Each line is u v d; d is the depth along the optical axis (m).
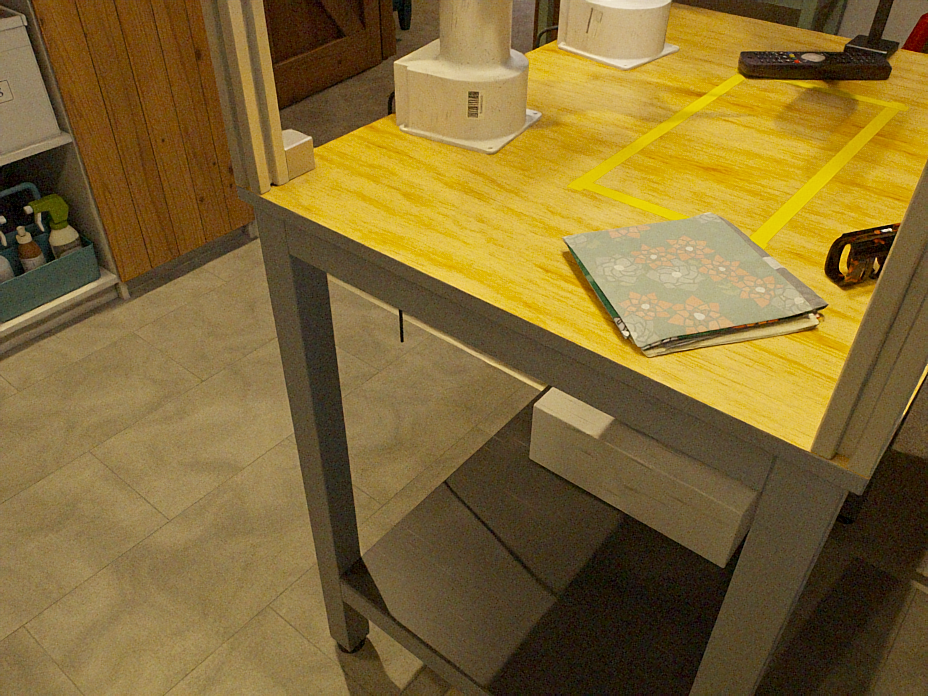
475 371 1.955
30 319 1.980
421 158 0.883
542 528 1.289
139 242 2.110
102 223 2.015
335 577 1.224
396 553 1.248
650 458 1.233
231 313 2.131
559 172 0.859
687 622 1.159
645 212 0.793
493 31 0.854
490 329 0.702
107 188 1.976
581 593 1.195
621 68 1.101
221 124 2.159
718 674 0.739
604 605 1.179
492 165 0.871
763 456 0.579
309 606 1.441
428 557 1.242
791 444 0.546
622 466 1.262
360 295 2.202
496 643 1.130
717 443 0.600
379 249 0.734
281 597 1.455
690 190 0.830
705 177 0.853
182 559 1.518
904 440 1.785
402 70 0.903
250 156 0.788
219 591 1.464
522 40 3.896
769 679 1.343
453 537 1.273
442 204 0.802
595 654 1.118
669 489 1.220
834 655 1.378
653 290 0.657
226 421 1.810
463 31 0.851
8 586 1.469
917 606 1.455
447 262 0.718
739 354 0.620
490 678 1.089
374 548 1.255
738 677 0.723
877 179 0.853
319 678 1.336
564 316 0.656
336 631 1.341
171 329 2.074
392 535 1.275
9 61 1.717
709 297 0.650
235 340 2.041
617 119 0.971
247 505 1.621
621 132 0.942
